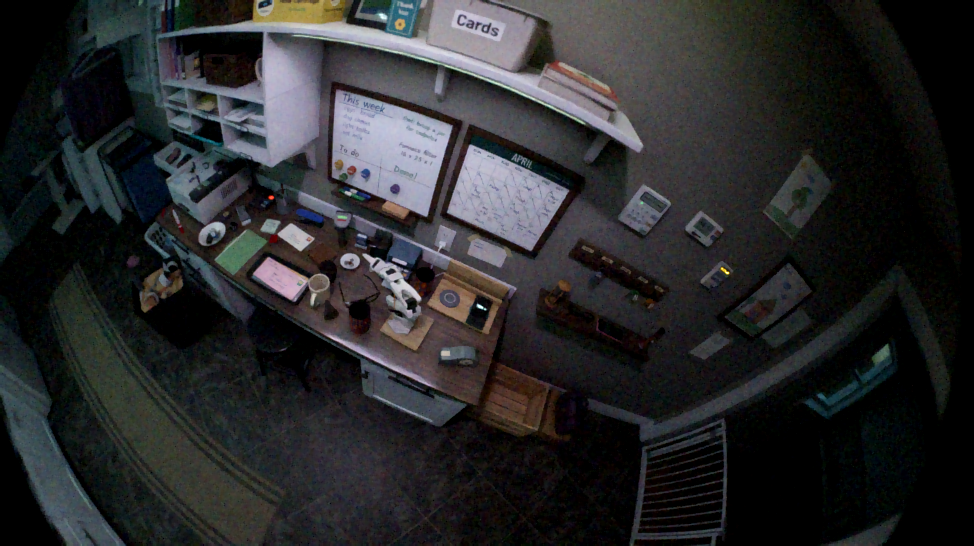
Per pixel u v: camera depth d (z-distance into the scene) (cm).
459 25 47.7
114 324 106.3
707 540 137.6
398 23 51.7
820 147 43.5
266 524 94.5
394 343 106.4
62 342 66.8
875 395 82.7
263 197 122.7
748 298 91.6
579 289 120.6
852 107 26.9
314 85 82.1
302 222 124.6
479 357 113.6
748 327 101.1
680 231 87.1
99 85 58.8
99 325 97.5
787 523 110.2
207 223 105.6
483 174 95.9
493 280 125.0
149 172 122.7
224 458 105.8
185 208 98.9
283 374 149.0
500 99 77.4
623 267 103.6
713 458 192.5
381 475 134.9
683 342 123.0
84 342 83.0
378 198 115.1
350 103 87.9
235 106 76.1
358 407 154.1
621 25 51.8
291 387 146.5
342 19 61.3
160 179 136.5
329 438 137.8
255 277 100.4
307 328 109.1
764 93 45.5
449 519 129.4
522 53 49.6
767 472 177.3
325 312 99.8
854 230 49.0
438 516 129.0
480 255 123.4
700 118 60.4
